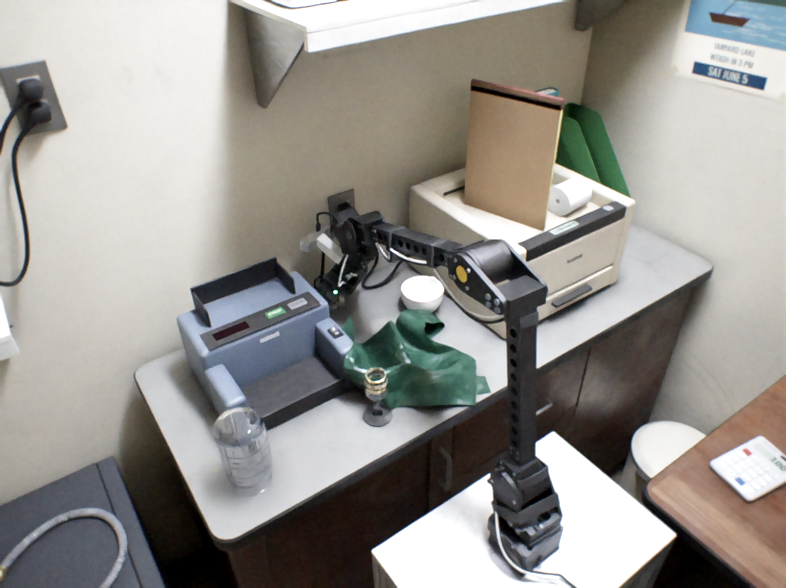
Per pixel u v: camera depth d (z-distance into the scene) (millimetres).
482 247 925
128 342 1331
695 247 1643
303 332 1264
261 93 1192
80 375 1303
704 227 1599
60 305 1203
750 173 1447
